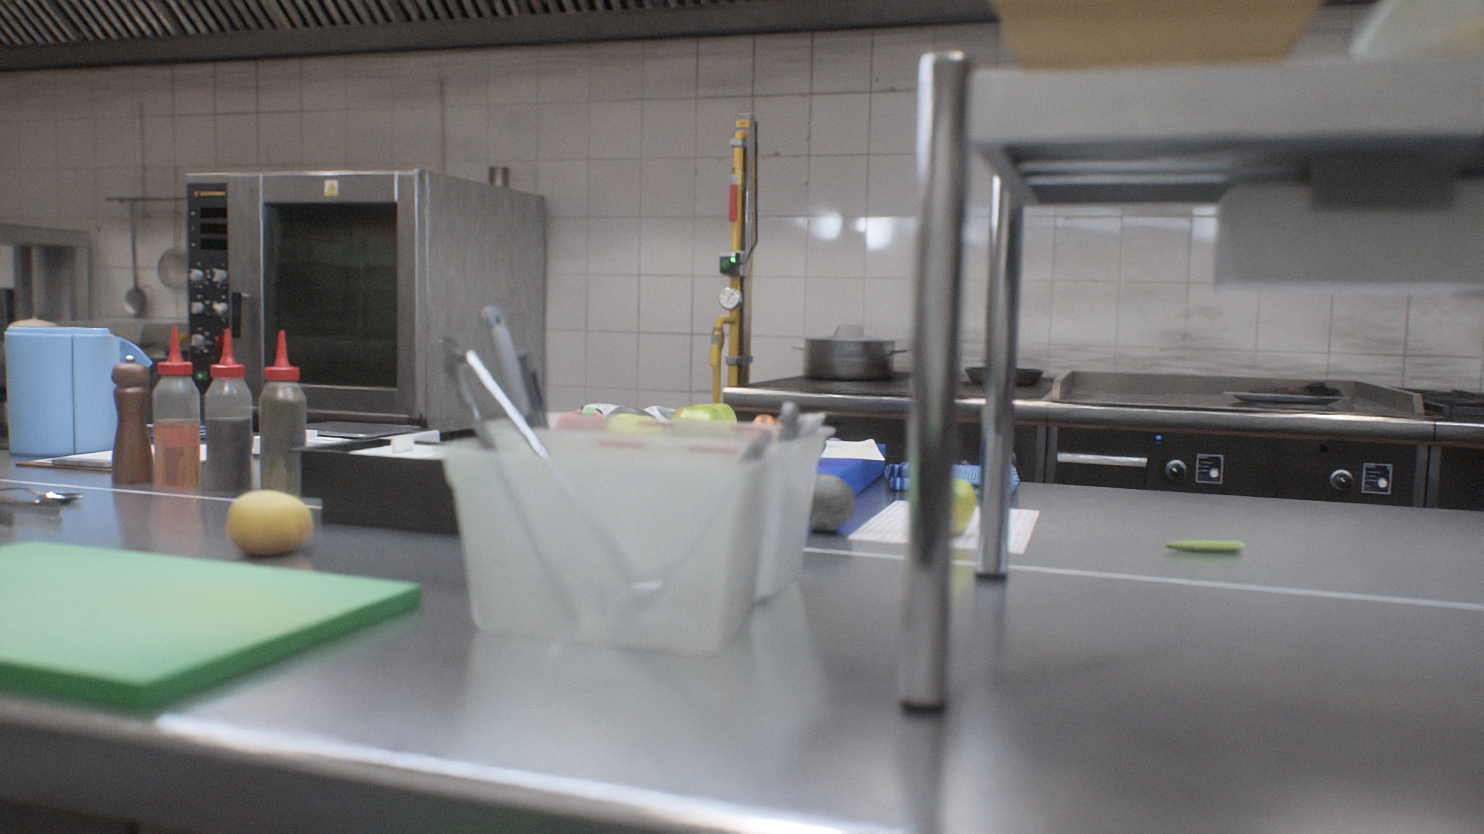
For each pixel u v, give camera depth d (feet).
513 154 14.246
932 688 2.553
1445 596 3.846
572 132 13.989
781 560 3.575
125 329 15.593
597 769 2.215
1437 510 5.703
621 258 13.925
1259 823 2.047
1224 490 9.296
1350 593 3.855
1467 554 4.586
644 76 13.661
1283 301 11.799
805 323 13.309
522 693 2.643
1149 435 9.434
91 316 16.400
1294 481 9.137
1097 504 5.626
